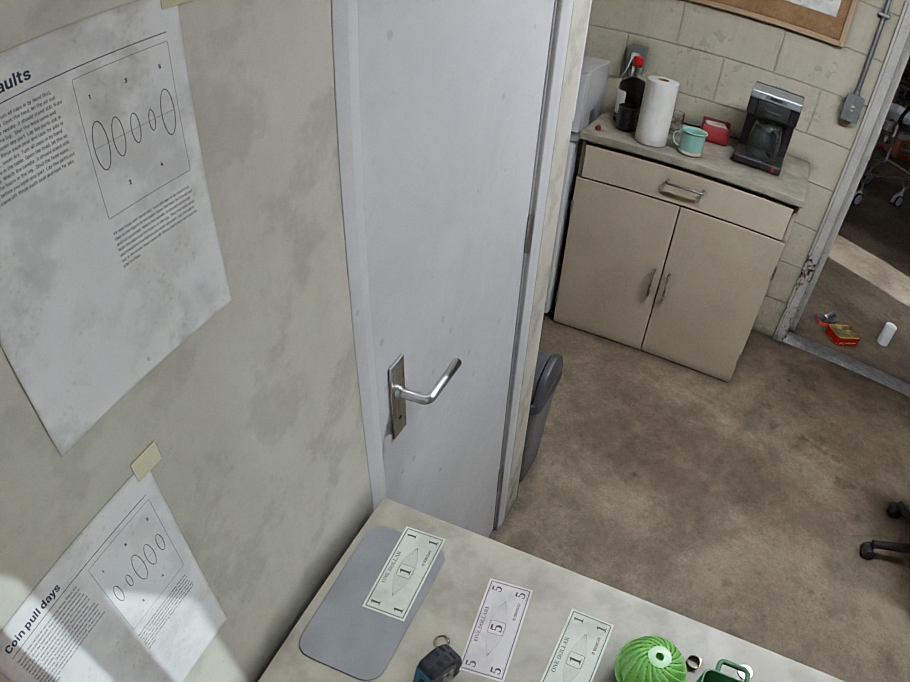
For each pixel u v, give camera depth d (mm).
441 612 928
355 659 874
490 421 1597
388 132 657
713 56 2045
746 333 2479
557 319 2808
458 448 1436
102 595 519
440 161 802
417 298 932
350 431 875
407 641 898
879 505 2396
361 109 590
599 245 2439
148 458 516
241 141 446
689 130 2016
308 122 508
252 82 419
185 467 572
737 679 839
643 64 2151
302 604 941
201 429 573
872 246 3835
